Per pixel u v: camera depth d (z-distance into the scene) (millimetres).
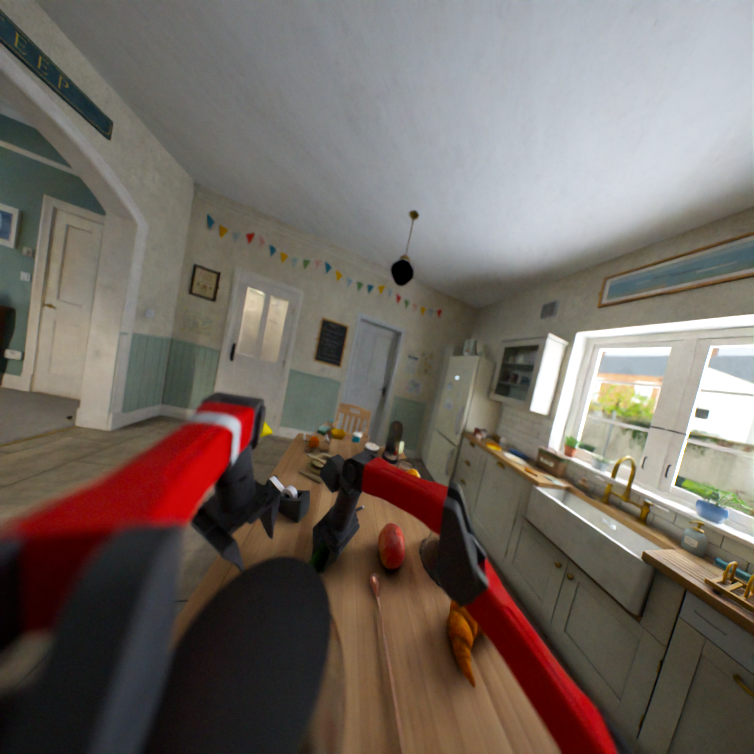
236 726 121
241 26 935
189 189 2156
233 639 156
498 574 1540
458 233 1866
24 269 1914
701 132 844
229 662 144
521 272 2140
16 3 981
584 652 992
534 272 2076
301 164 1608
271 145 1513
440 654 344
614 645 901
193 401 2421
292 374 2700
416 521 659
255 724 123
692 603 727
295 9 844
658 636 789
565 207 1338
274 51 992
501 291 2637
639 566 850
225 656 146
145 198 1757
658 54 703
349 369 2893
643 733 767
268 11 868
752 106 742
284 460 778
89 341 1716
